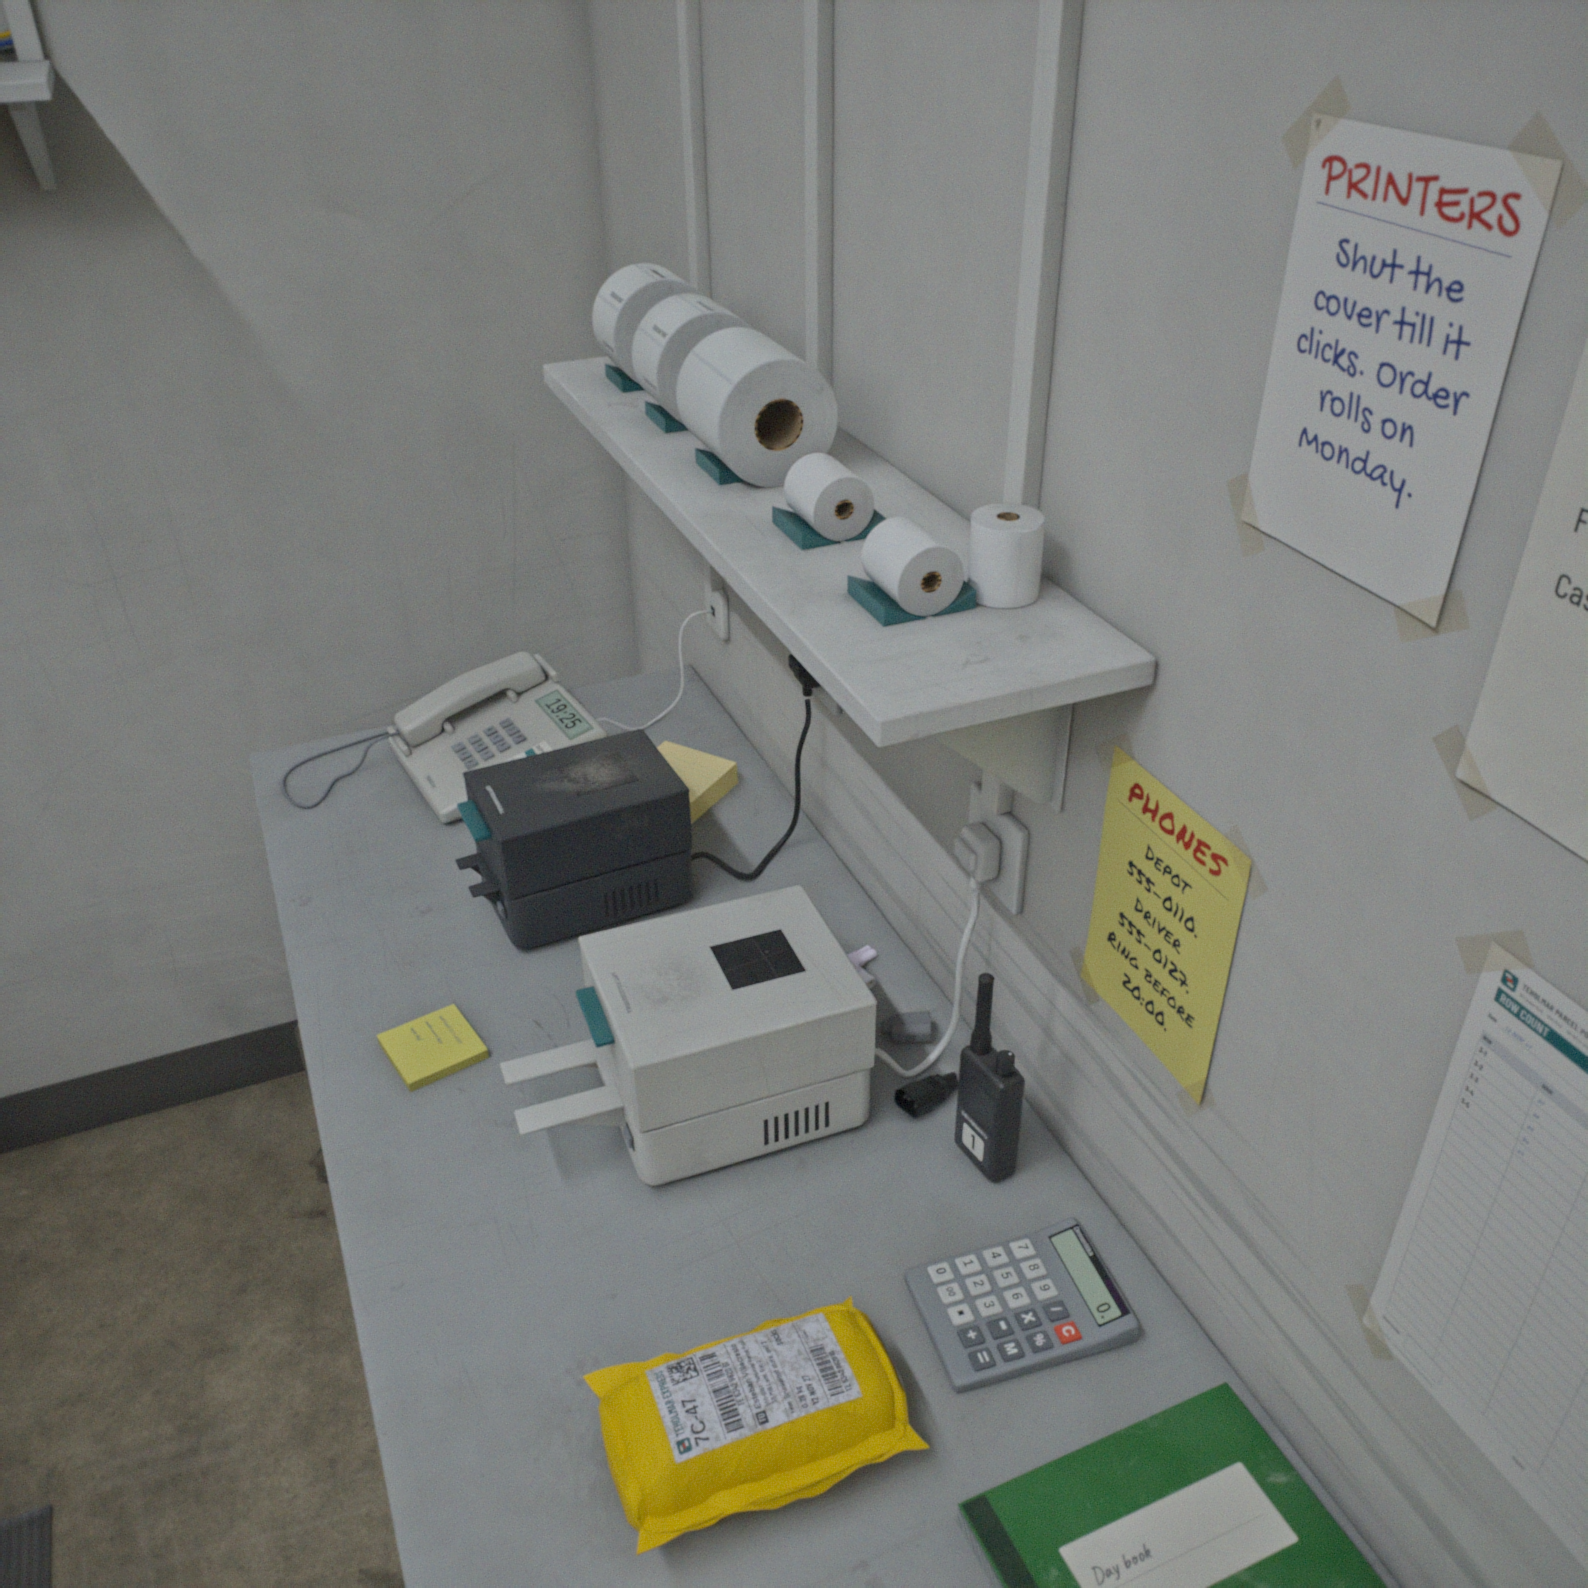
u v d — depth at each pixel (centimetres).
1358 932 79.5
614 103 170.1
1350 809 77.9
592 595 212.2
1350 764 77.1
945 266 105.7
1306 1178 89.2
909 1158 118.8
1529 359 61.1
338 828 160.6
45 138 157.4
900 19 103.8
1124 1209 112.6
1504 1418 77.1
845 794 149.7
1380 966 78.5
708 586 172.9
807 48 115.3
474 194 177.7
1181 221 80.1
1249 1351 100.0
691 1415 90.6
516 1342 104.3
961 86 98.2
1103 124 84.6
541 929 140.4
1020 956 119.8
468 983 138.0
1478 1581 82.4
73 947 207.9
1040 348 94.4
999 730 102.1
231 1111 227.9
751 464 114.8
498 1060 129.0
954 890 129.3
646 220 168.8
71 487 176.5
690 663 193.8
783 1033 111.6
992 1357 101.2
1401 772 73.7
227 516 185.6
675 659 200.5
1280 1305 95.1
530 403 193.8
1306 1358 93.7
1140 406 87.4
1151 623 91.4
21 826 195.7
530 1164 118.6
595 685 188.1
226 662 195.4
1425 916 74.4
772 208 133.2
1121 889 101.8
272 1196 213.2
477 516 199.0
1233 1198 97.5
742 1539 91.9
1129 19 80.3
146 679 192.2
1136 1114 107.4
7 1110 217.2
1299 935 84.5
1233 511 81.5
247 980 222.4
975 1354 101.4
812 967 117.1
